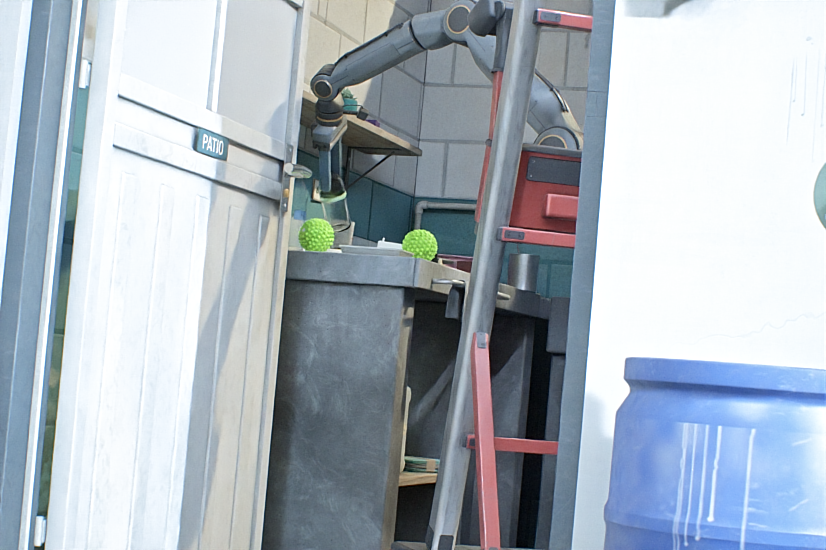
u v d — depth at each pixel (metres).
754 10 2.412
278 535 4.036
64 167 2.892
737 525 1.914
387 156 5.203
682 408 1.976
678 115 2.434
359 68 4.049
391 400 3.977
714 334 2.390
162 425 3.243
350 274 4.013
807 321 2.351
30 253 2.804
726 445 1.931
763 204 2.384
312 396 4.039
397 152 5.283
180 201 3.257
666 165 2.433
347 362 4.019
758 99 2.399
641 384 2.054
